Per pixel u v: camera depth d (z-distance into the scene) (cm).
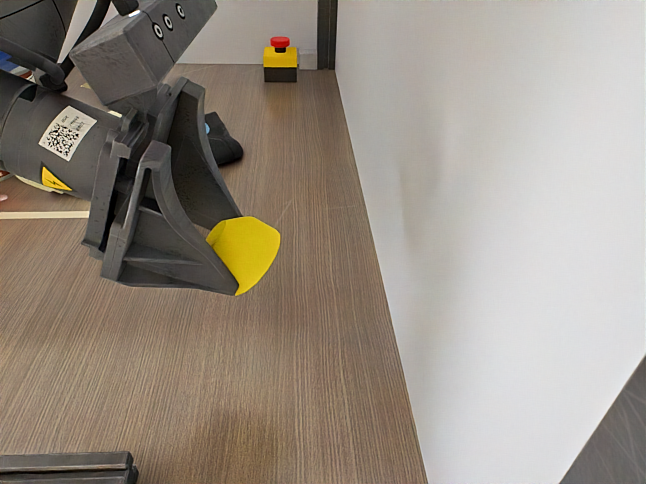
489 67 23.5
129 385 41.4
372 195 59.1
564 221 17.1
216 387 41.6
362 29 65.4
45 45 27.8
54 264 53.6
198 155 33.5
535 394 19.4
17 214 60.9
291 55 98.5
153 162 24.8
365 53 63.1
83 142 27.7
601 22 14.9
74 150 27.6
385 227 51.0
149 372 42.6
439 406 32.5
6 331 45.8
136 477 34.7
